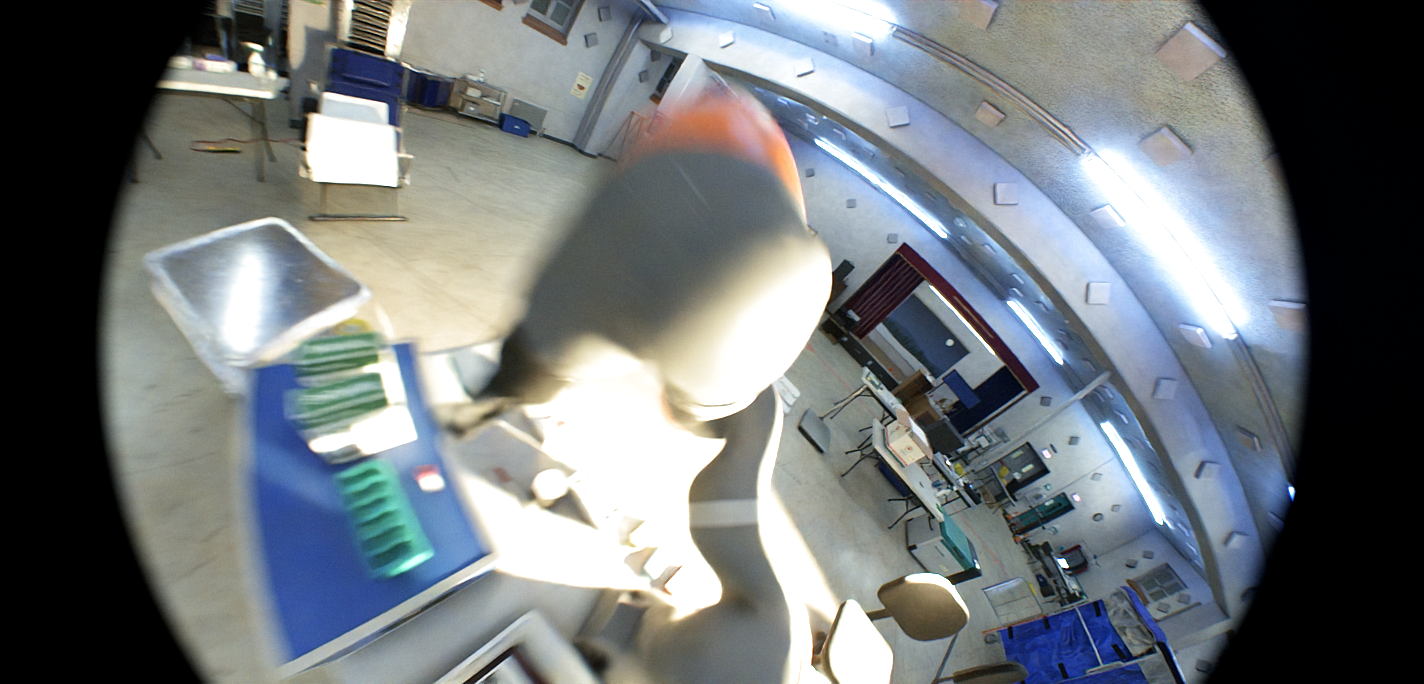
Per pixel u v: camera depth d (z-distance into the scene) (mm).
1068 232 2085
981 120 2069
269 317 347
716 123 102
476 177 2717
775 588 311
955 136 2572
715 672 219
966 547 2162
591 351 149
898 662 1309
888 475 3238
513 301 1865
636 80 5960
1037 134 1641
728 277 91
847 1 1901
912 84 2492
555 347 147
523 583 437
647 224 99
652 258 99
